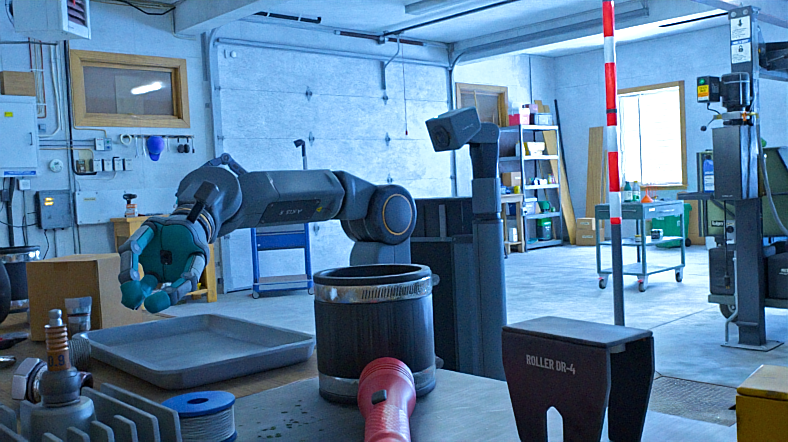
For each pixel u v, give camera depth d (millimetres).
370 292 612
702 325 5158
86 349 786
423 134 10116
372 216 1190
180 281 821
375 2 8006
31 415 430
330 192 1128
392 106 9720
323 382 641
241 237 8164
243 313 6657
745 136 4216
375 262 1205
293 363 771
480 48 10060
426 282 644
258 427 573
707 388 3678
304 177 1120
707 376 3883
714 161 4282
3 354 901
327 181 1143
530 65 11833
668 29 10362
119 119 7264
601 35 8948
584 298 6541
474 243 1258
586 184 12008
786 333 4781
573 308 6075
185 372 689
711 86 4259
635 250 10364
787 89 9711
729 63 10229
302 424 575
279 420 588
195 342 895
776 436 335
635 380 487
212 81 7879
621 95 11540
